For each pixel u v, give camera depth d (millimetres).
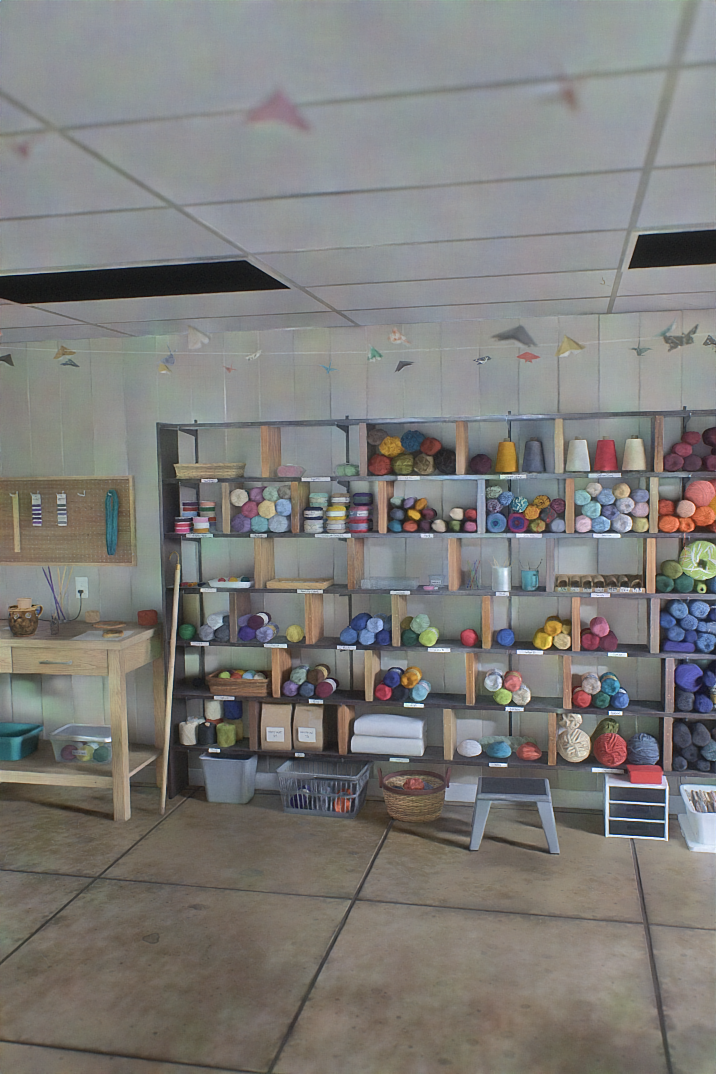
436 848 4311
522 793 4283
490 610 4597
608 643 4457
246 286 3683
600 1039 2867
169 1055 2823
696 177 2388
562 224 2835
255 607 5072
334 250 3129
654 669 4657
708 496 4314
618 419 4595
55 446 5243
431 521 4709
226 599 5103
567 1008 3032
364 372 4840
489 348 4697
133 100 1829
